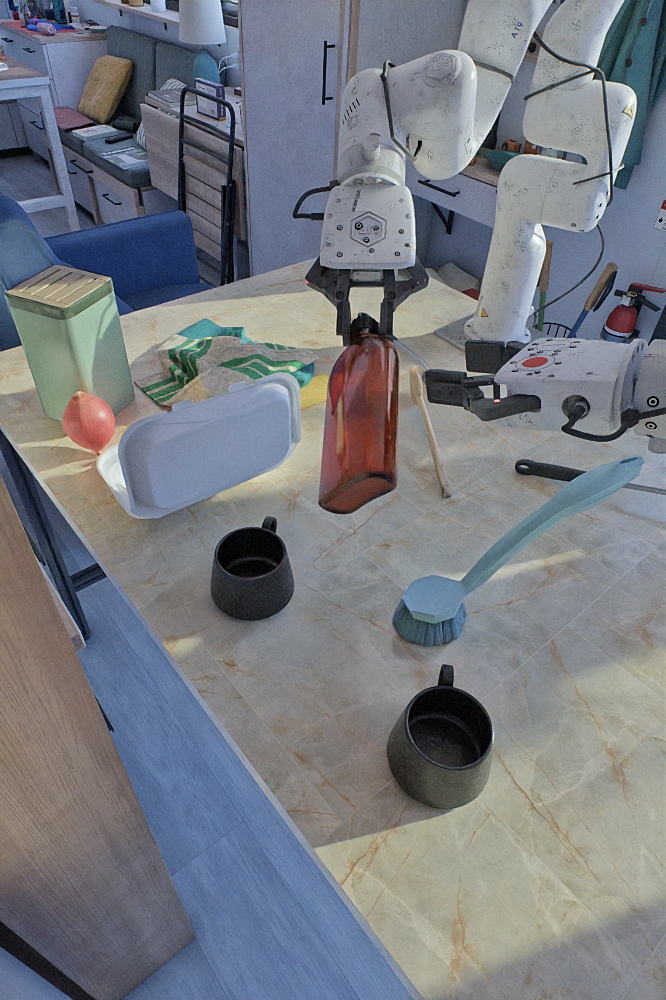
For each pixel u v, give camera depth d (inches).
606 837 22.42
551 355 20.80
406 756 22.31
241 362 41.40
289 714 25.32
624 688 26.78
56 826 25.50
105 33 144.57
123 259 80.02
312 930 46.84
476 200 73.97
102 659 62.60
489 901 20.83
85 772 24.60
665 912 20.80
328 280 26.58
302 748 24.33
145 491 28.83
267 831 51.68
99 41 143.54
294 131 81.74
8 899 26.37
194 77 110.47
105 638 64.37
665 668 27.57
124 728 57.54
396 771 23.15
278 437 31.50
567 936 20.20
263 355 41.71
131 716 58.41
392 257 25.73
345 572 30.80
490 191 72.00
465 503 34.71
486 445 38.53
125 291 82.60
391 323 25.98
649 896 21.12
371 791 23.25
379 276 26.76
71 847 27.22
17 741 20.97
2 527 15.90
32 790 23.07
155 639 28.43
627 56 58.28
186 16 103.58
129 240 79.17
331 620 28.71
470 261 91.45
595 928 20.39
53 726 21.72
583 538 33.12
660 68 59.87
